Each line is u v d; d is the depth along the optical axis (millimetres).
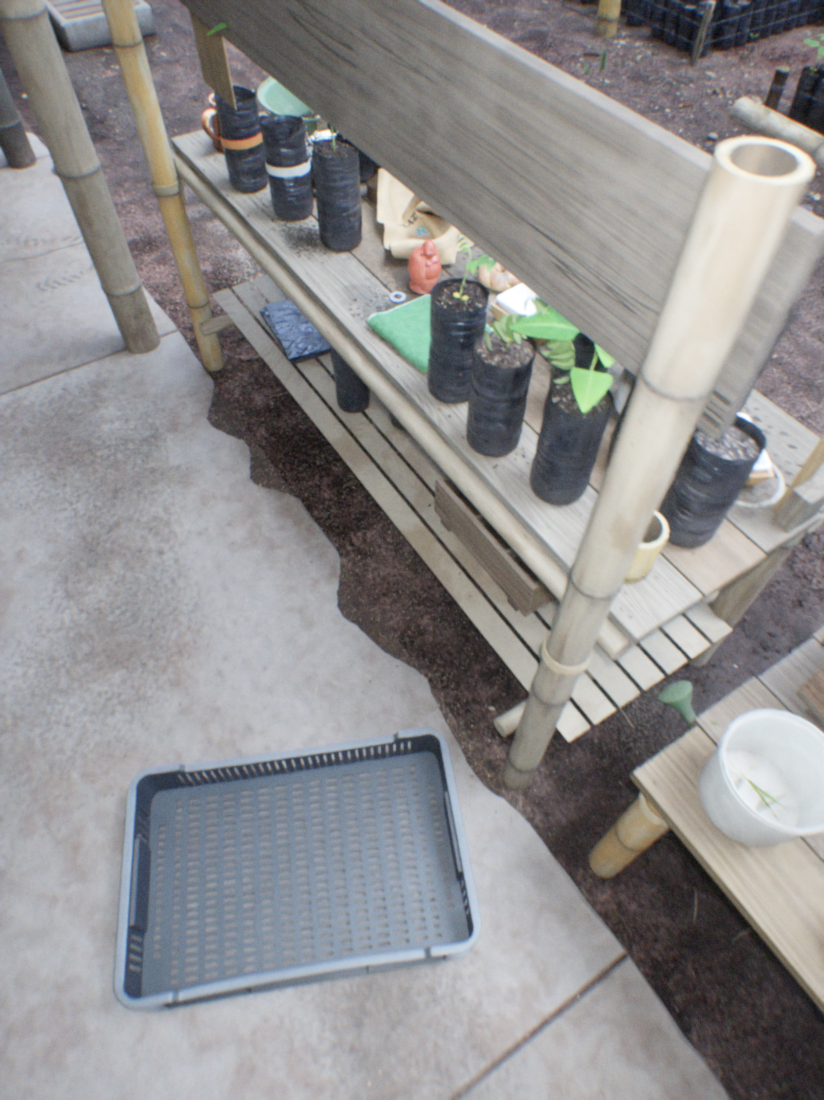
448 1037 1202
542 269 741
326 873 1347
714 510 944
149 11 3496
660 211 584
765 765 1002
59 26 3385
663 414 605
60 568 1737
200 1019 1214
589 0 3832
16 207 2654
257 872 1336
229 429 2016
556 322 873
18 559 1751
